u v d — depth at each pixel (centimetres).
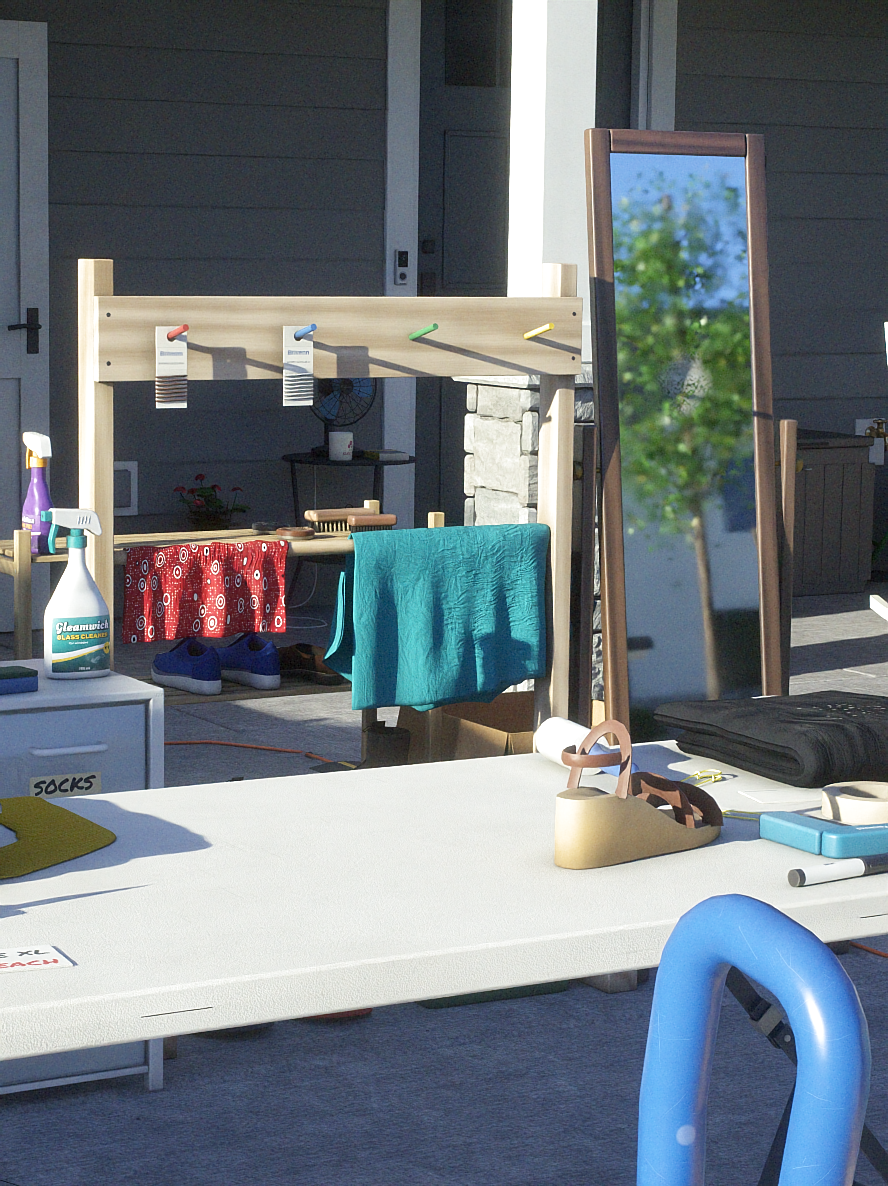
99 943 245.7
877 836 284.4
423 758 592.6
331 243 1013.7
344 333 489.5
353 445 1027.9
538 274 807.1
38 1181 405.7
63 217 961.6
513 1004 501.7
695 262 535.3
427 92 1033.2
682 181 533.6
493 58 1045.1
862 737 318.9
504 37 1046.4
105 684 444.2
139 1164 413.6
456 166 1043.0
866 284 1138.1
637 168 528.4
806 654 925.4
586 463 521.8
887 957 537.3
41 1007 226.6
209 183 987.0
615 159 525.9
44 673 449.4
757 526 543.5
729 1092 452.4
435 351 499.1
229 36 984.1
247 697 555.8
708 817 289.2
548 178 804.0
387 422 1032.2
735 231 539.9
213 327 476.8
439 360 499.8
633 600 529.4
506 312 505.6
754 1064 467.8
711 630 538.5
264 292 1002.6
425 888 267.9
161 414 988.9
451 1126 433.1
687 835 285.7
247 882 269.3
